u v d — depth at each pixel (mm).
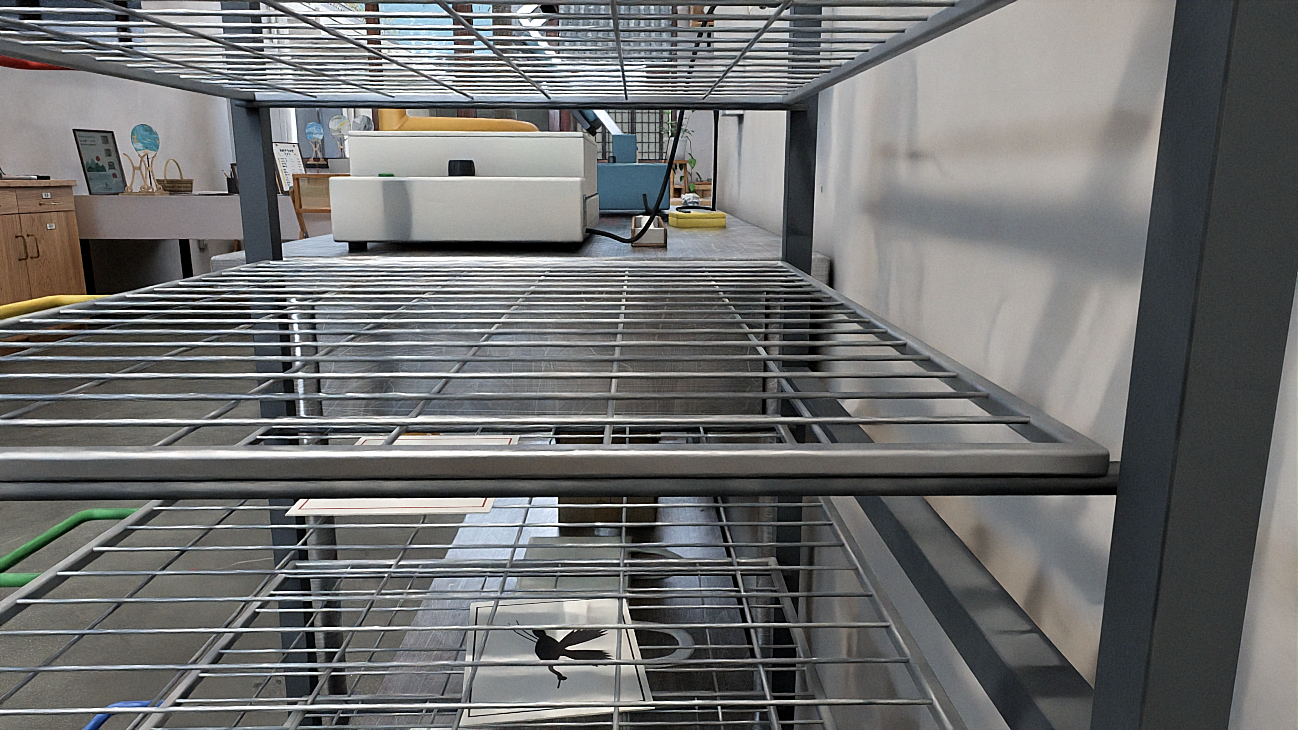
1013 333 457
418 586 1938
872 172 730
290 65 484
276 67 518
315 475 225
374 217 920
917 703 345
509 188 916
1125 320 352
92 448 227
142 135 5468
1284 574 267
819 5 319
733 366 923
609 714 1194
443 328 908
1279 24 183
